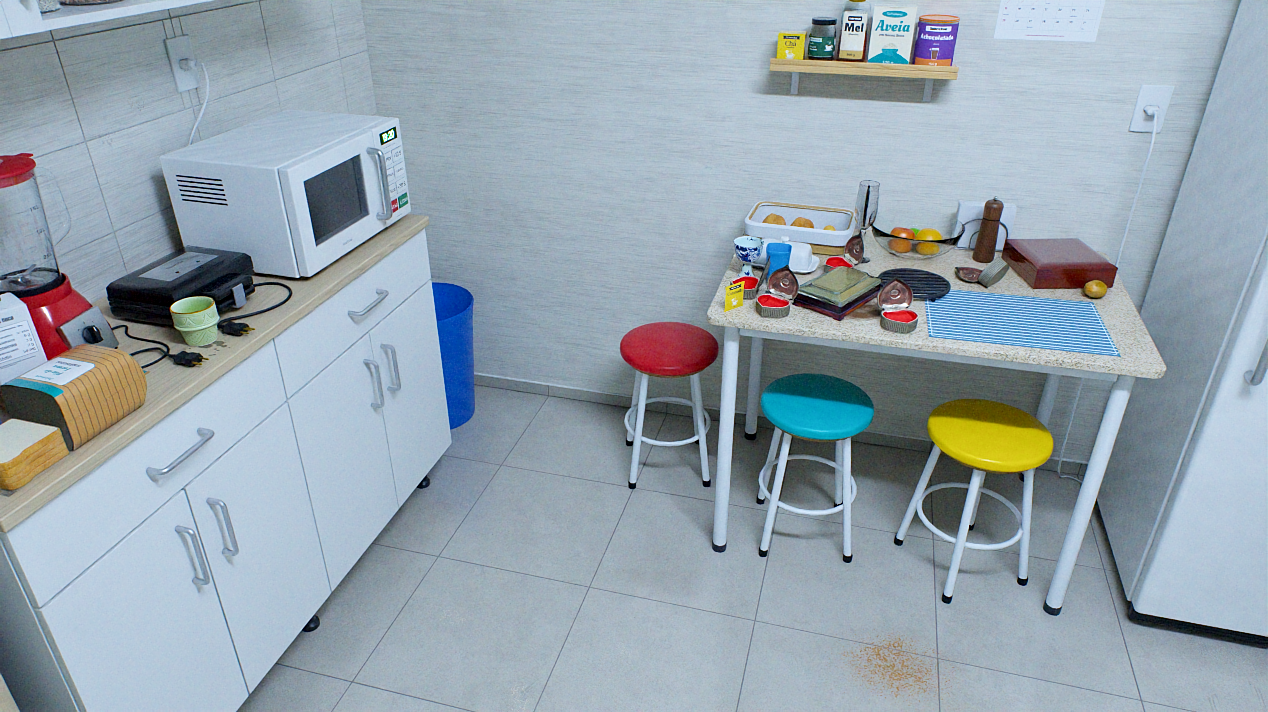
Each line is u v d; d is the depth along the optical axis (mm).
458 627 2225
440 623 2237
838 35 2364
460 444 2937
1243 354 1805
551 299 3013
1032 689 2053
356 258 2091
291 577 1974
